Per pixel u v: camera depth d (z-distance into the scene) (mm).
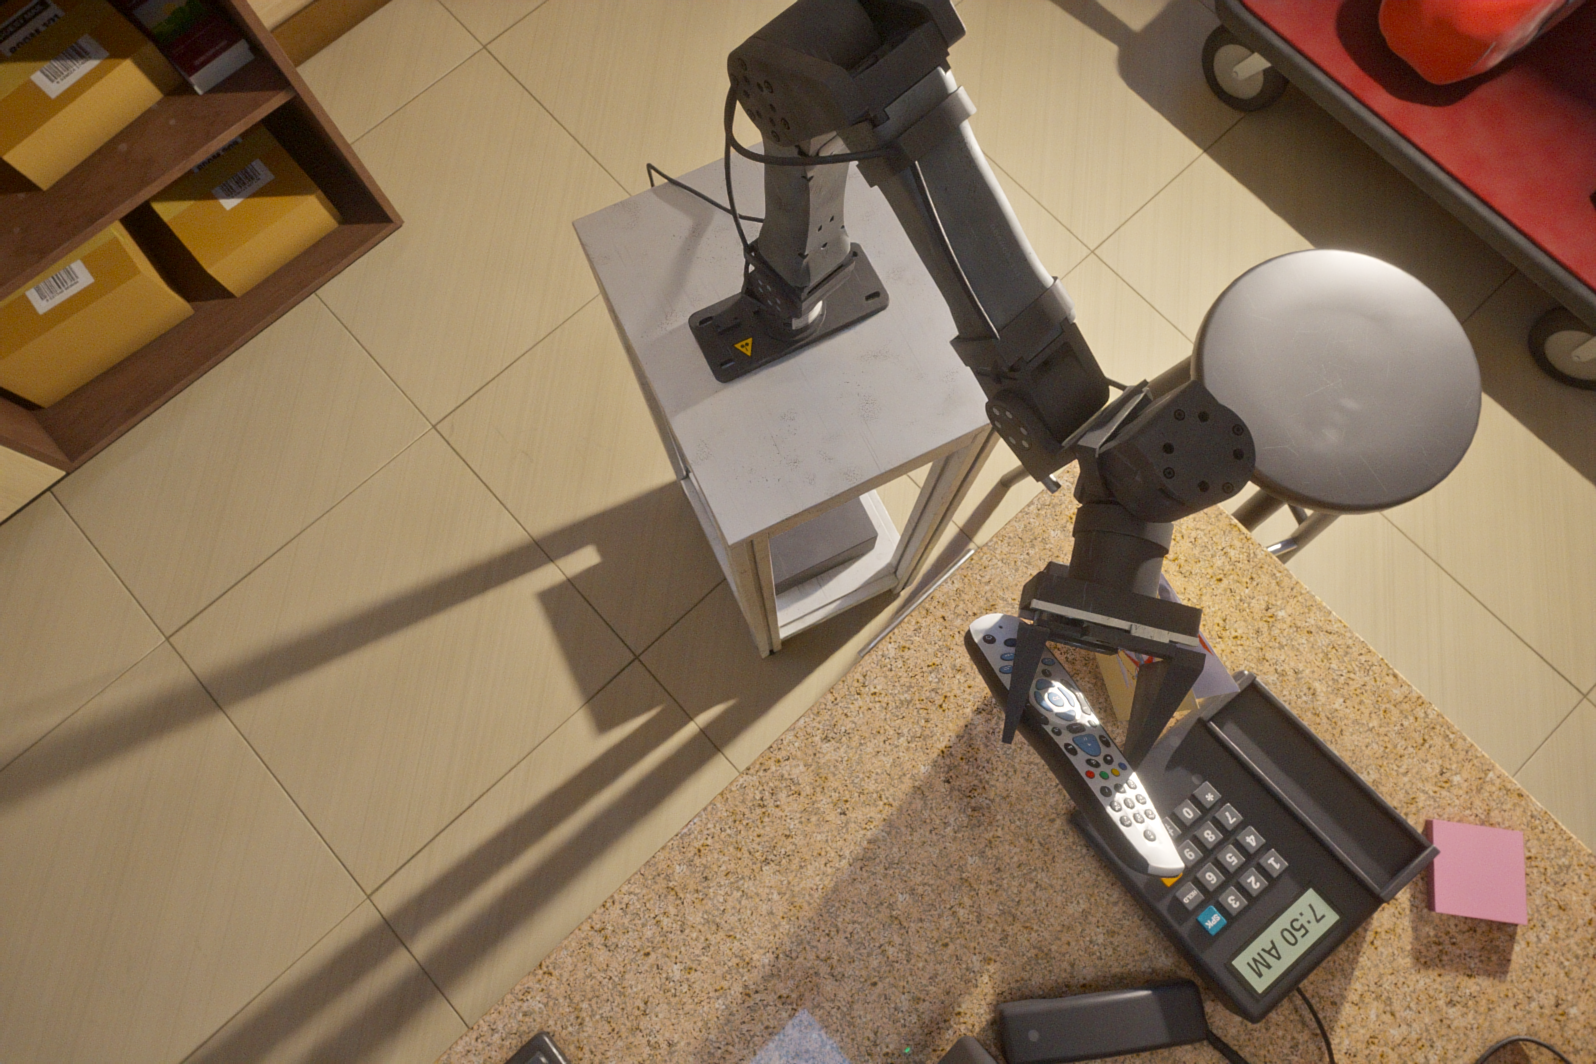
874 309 961
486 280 1987
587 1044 831
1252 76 1982
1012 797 880
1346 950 852
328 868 1717
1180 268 2000
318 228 1853
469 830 1733
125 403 1794
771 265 816
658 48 2119
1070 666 909
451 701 1786
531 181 2041
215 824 1734
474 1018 1661
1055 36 2130
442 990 1671
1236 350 1159
